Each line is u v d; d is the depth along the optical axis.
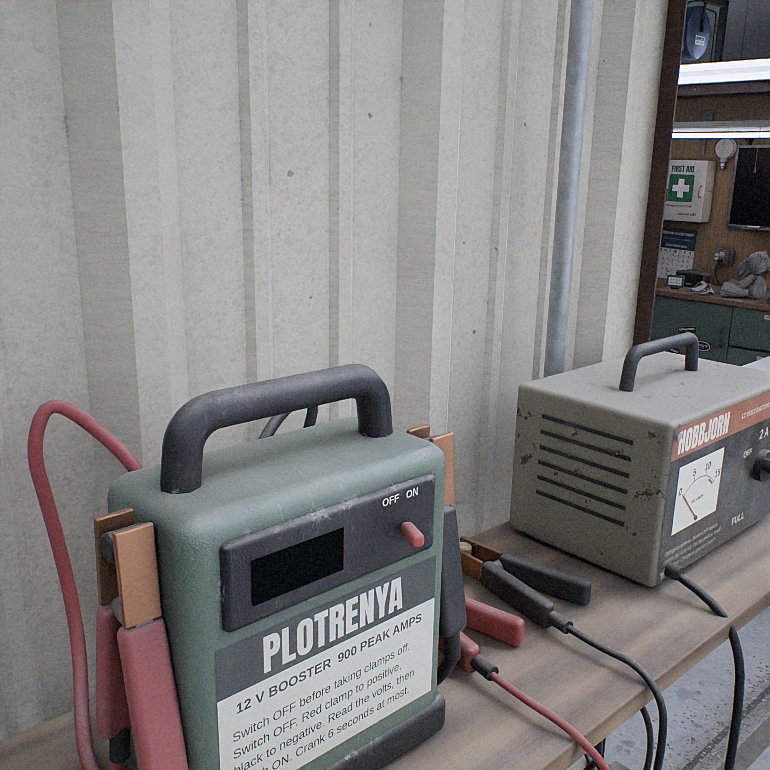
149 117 0.547
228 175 0.623
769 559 0.811
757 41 5.086
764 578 0.773
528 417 0.803
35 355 0.553
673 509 0.723
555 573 0.724
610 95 0.915
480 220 0.829
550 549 0.823
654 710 2.570
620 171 0.939
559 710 0.581
